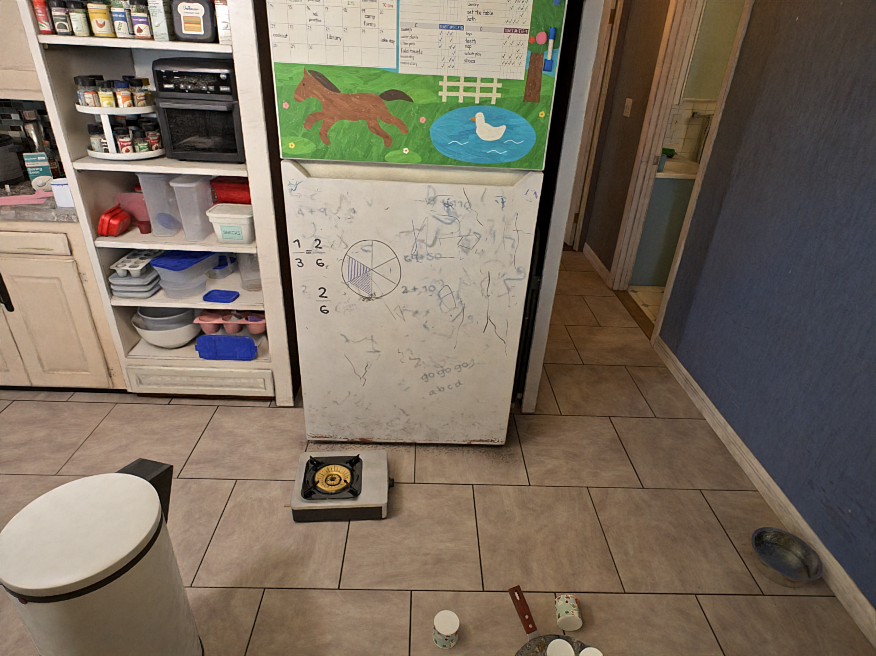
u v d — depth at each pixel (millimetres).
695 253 2711
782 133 2083
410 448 2257
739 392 2304
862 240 1689
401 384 2075
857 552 1668
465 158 1664
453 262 1833
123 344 2285
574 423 2463
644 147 3381
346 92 1567
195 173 1935
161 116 1897
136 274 2167
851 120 1749
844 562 1717
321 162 1714
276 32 1487
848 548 1703
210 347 2294
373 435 2196
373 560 1764
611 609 1652
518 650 1464
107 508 1155
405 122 1610
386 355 2010
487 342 1990
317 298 1889
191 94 1866
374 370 2041
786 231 2042
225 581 1671
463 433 2200
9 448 2142
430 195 1719
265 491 2007
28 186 2286
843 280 1760
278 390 2405
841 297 1765
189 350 2384
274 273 2130
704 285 2615
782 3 2109
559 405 2582
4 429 2240
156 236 2132
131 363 2322
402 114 1599
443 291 1885
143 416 2357
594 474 2173
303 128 1613
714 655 1540
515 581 1721
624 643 1558
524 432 2389
